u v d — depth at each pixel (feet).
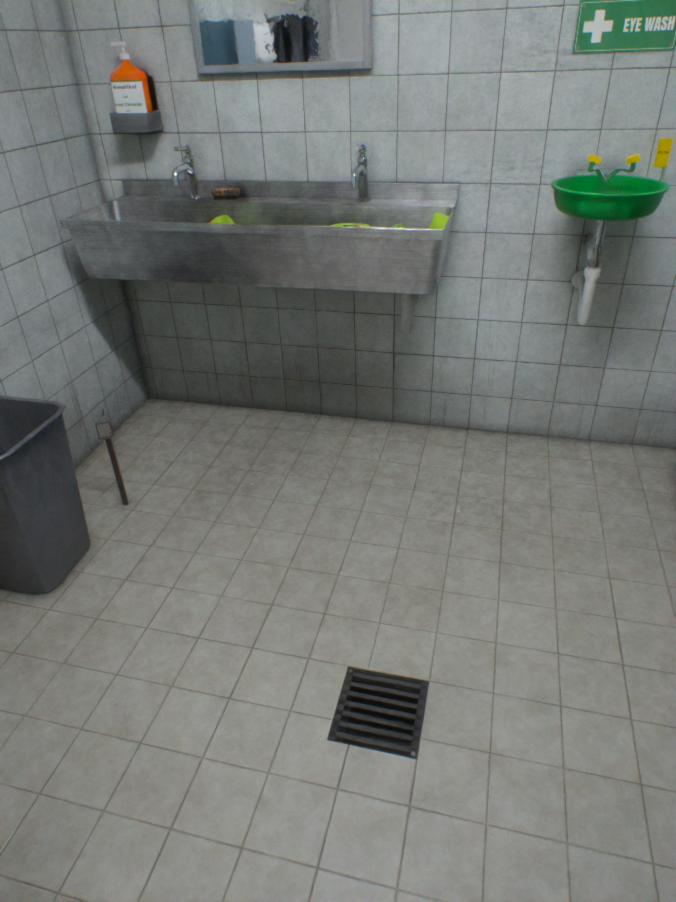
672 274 6.479
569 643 5.142
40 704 4.825
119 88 6.544
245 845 3.919
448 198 6.588
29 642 5.341
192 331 8.279
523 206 6.479
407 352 7.683
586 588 5.648
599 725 4.521
